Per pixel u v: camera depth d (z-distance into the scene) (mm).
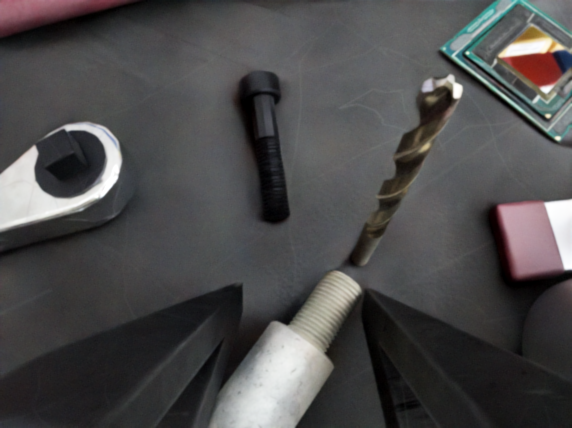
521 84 148
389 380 97
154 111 151
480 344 79
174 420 88
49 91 156
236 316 116
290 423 101
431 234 135
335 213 138
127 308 129
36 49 163
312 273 131
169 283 131
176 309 93
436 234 135
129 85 155
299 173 142
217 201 140
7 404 51
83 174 123
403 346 86
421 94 53
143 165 145
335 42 160
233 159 145
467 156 143
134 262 134
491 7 162
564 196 138
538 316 117
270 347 106
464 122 148
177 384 74
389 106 150
